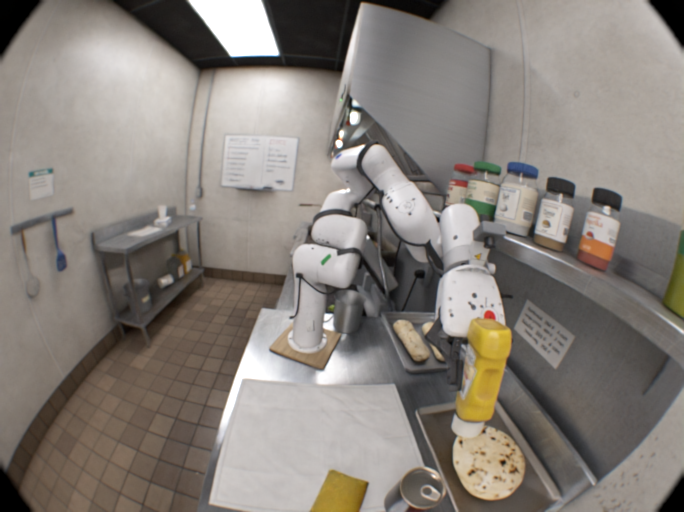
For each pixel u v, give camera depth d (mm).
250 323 2153
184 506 539
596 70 211
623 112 187
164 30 987
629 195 228
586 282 194
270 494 270
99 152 988
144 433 820
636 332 197
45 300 632
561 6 191
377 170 555
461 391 235
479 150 743
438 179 770
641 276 201
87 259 1053
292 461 346
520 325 542
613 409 195
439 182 774
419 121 694
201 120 2217
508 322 594
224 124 2284
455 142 727
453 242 349
